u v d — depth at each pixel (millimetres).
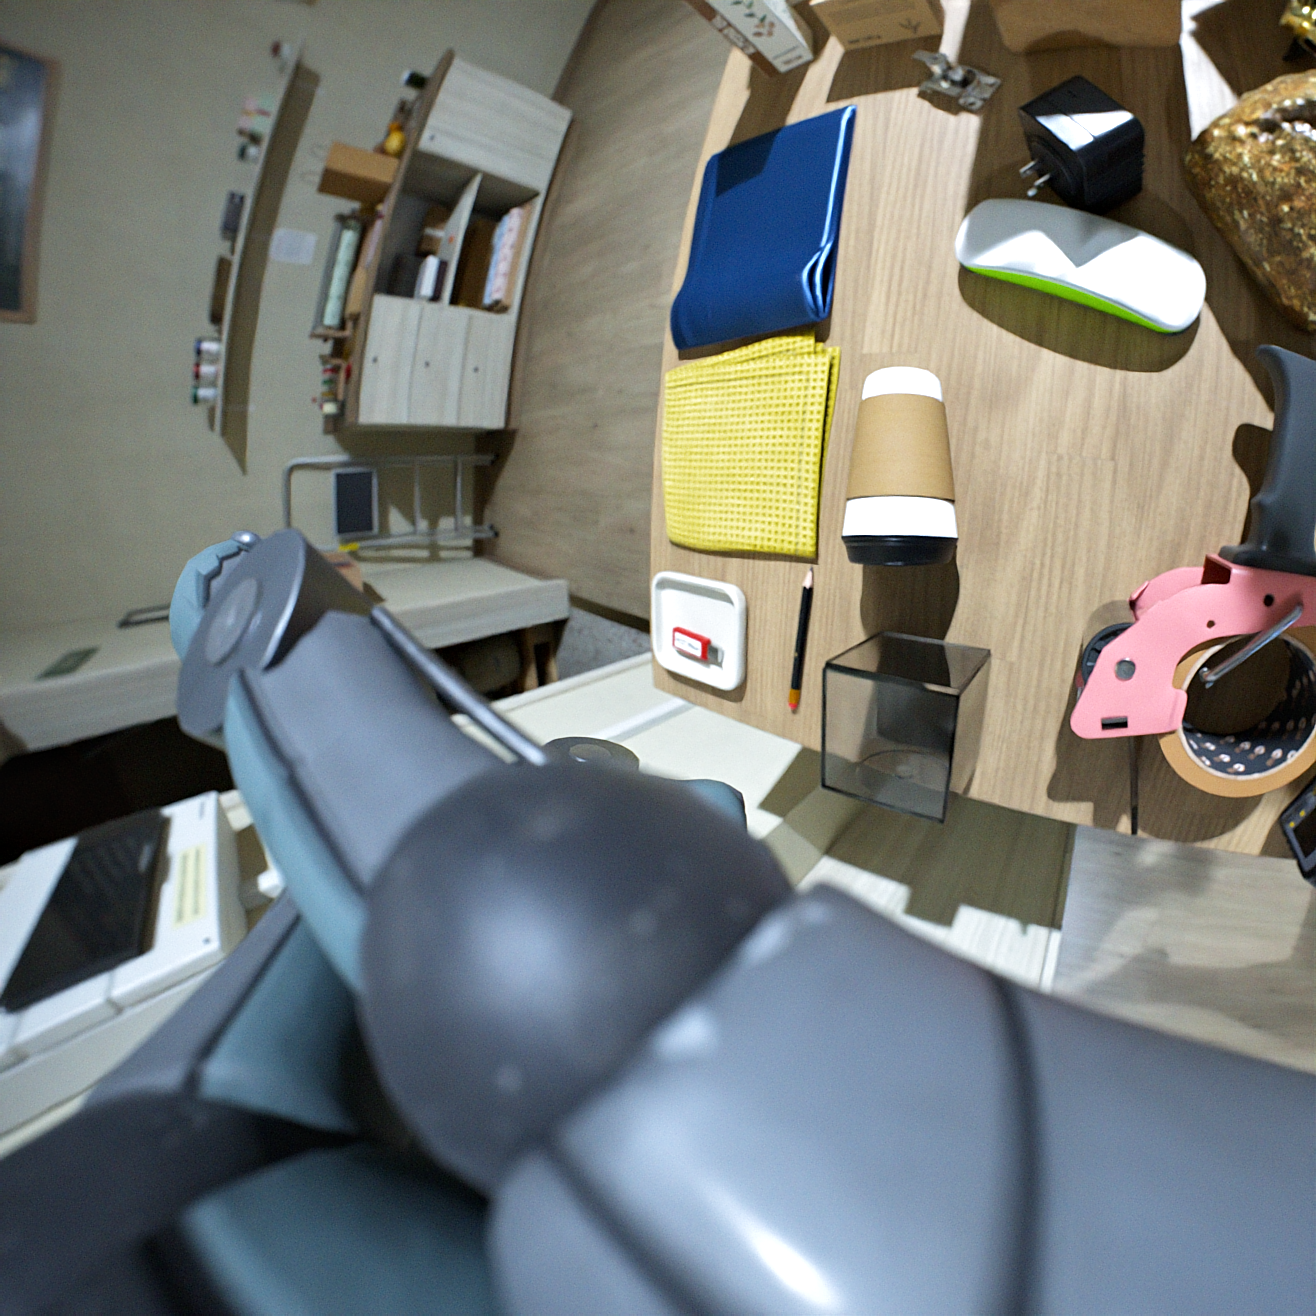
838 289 307
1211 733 251
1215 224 191
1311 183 130
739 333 332
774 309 307
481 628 1566
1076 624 281
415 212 1329
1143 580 263
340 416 1230
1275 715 230
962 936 694
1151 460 251
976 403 285
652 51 1416
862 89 271
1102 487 264
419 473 1727
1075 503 272
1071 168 194
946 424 268
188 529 732
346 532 1464
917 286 286
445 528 2051
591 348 1707
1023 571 289
